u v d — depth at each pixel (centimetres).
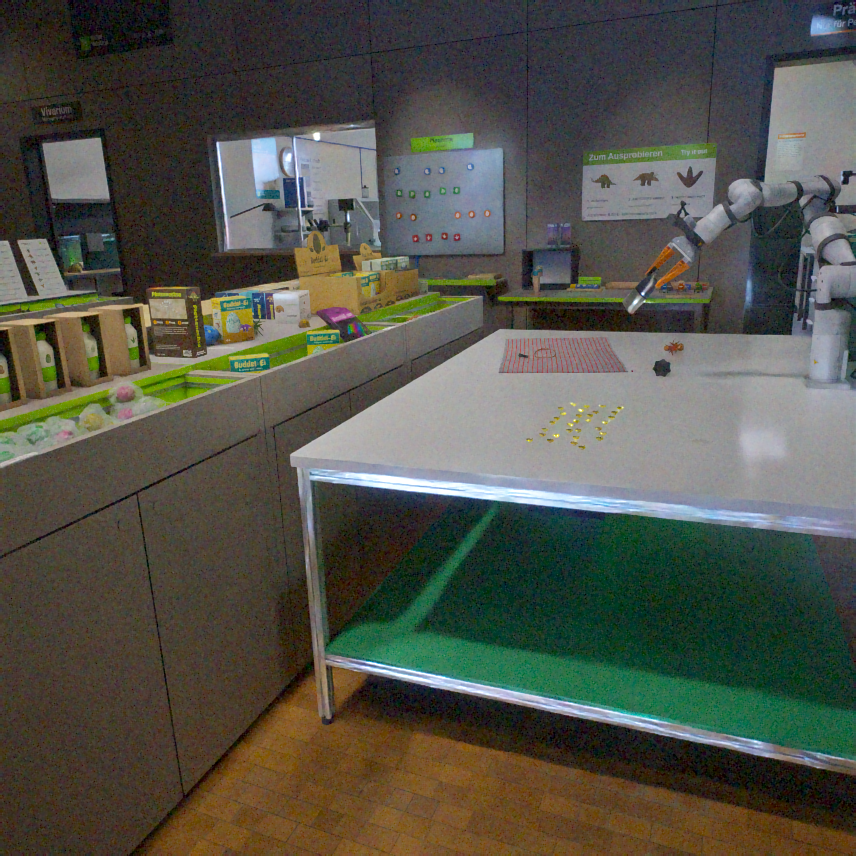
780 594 196.2
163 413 146.5
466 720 185.3
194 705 162.1
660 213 484.6
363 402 227.8
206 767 167.8
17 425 140.0
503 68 500.0
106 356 166.0
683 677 163.0
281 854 148.0
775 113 848.4
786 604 191.2
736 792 159.4
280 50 561.1
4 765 118.6
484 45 500.8
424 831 152.3
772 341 281.3
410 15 515.2
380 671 174.5
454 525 247.6
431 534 241.2
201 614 162.1
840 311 202.0
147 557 145.1
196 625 160.7
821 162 843.4
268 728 185.0
